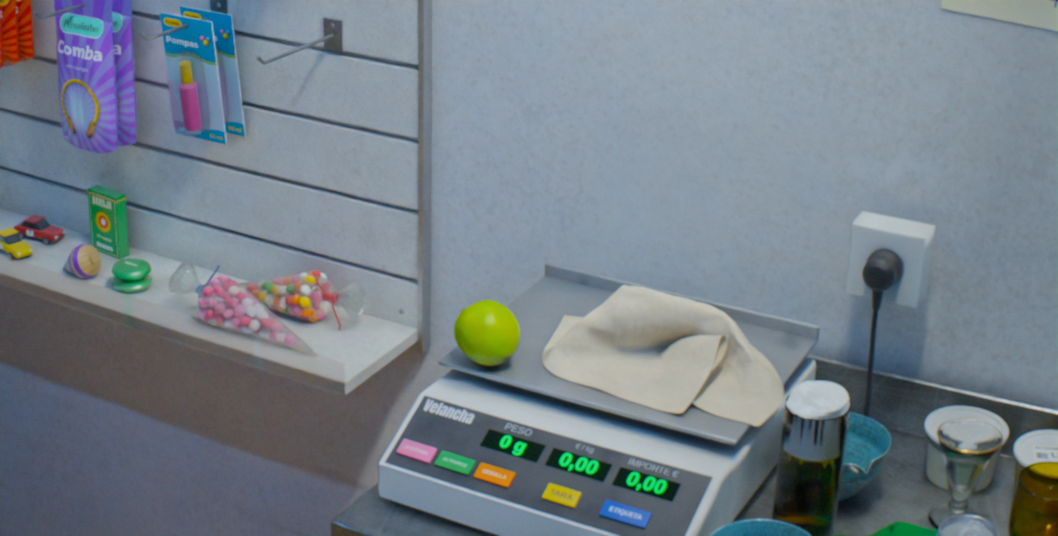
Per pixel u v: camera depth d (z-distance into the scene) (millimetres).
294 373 2113
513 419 1737
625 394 1732
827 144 1841
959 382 1810
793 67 1843
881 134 1801
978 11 1705
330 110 2201
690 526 1579
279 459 2432
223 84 2269
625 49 1958
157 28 2337
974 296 1778
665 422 1676
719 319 1775
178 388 2513
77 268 2347
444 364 1816
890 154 1800
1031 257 1730
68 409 2669
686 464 1636
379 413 2302
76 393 2648
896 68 1774
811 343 1823
